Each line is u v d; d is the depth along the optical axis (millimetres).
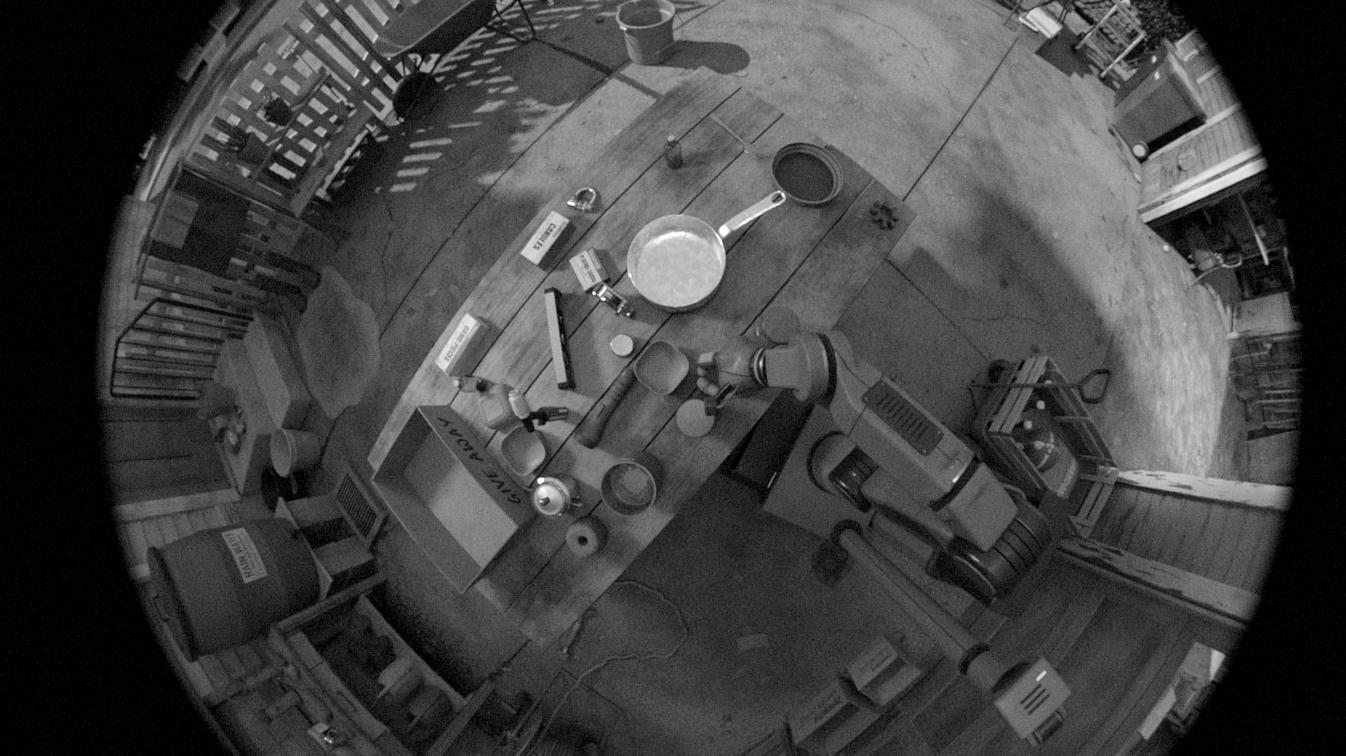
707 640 1521
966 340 1588
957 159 1653
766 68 1705
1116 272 1594
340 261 1689
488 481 702
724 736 1474
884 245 810
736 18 1741
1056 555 1262
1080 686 694
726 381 539
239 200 1019
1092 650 763
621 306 732
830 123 1674
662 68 1715
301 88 971
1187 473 1465
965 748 907
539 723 1129
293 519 1203
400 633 1530
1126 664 572
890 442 352
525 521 697
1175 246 1586
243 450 1261
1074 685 722
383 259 1677
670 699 1498
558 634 764
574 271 796
